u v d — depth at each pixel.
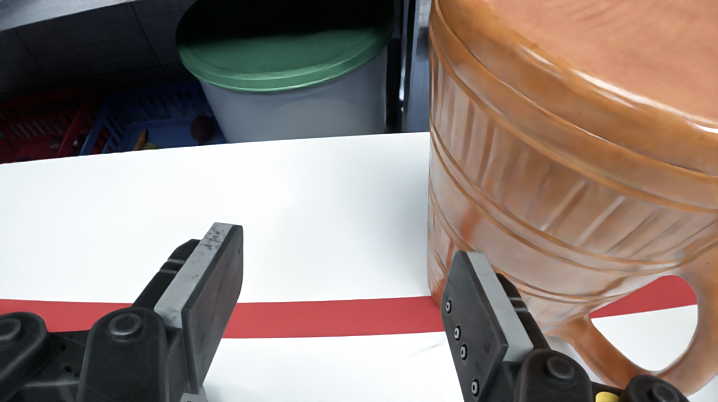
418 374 0.223
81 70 1.076
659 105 0.065
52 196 0.312
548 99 0.077
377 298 0.251
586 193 0.085
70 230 0.291
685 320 0.228
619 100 0.068
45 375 0.052
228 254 0.089
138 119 1.151
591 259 0.105
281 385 0.222
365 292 0.254
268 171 0.316
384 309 0.247
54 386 0.051
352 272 0.263
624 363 0.178
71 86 1.118
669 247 0.090
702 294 0.113
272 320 0.245
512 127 0.088
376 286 0.256
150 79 1.136
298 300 0.253
